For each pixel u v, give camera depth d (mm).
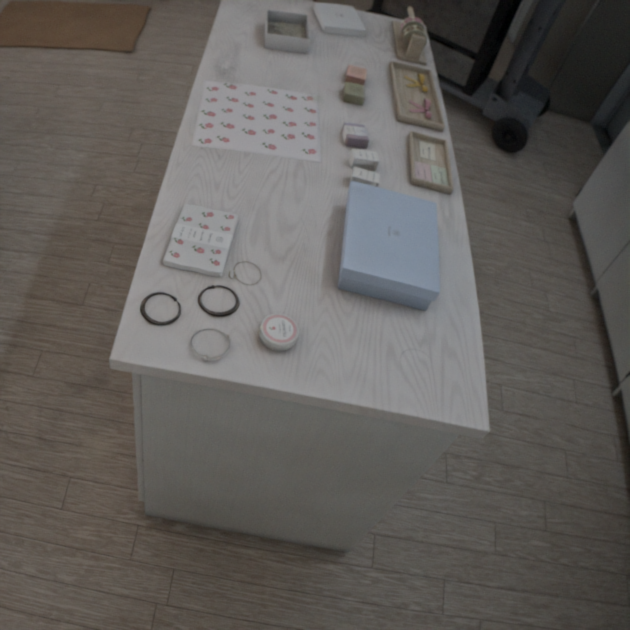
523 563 1717
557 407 1977
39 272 2224
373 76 1526
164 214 1235
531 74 2968
